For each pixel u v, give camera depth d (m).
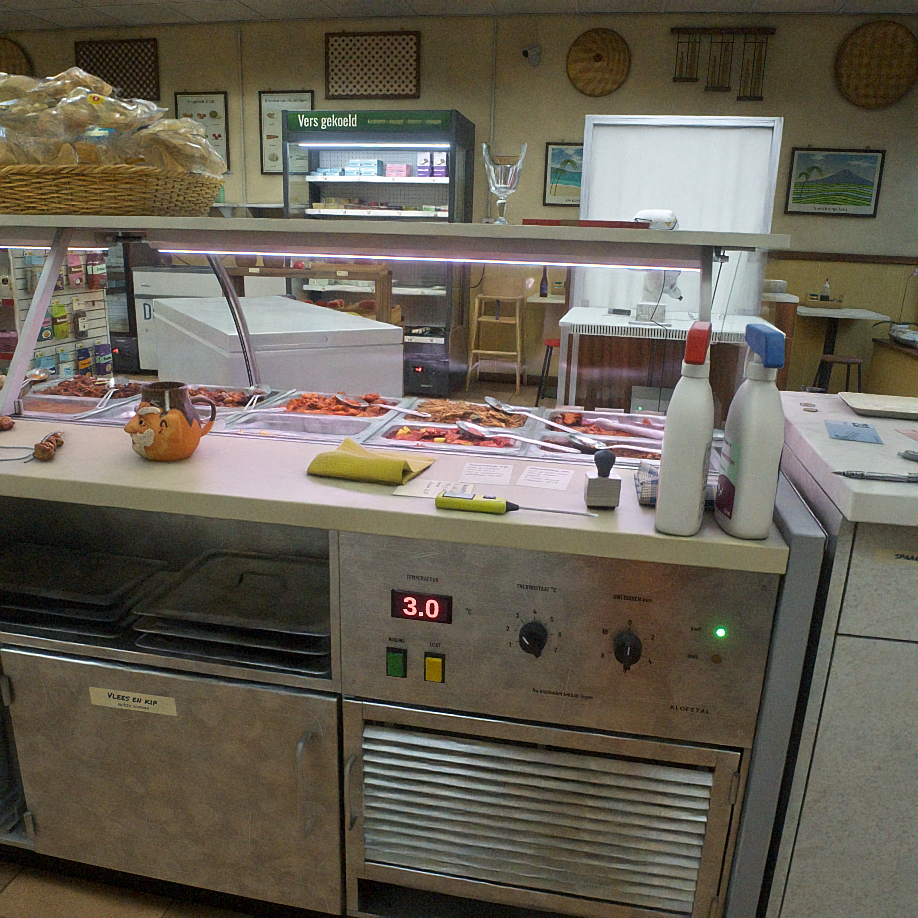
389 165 5.764
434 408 1.922
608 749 1.075
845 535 0.948
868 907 1.081
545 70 5.737
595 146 3.882
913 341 5.038
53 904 1.370
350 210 5.802
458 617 1.067
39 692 1.240
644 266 1.460
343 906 1.253
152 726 1.213
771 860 1.116
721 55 5.490
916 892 1.061
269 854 1.239
